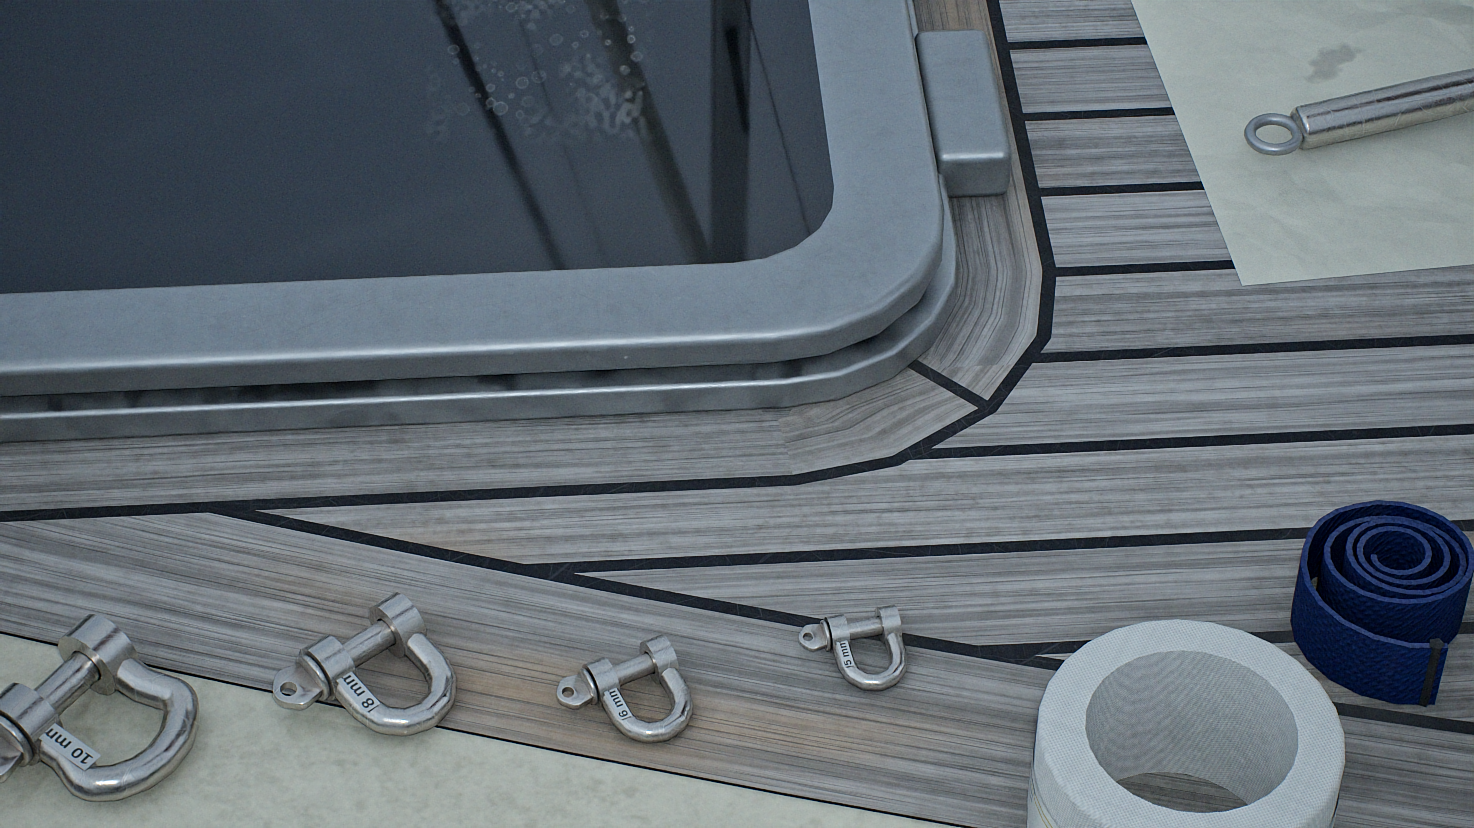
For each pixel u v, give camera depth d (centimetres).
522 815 81.8
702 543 88.9
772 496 90.3
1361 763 82.9
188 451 91.6
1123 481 90.8
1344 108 101.2
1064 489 90.5
